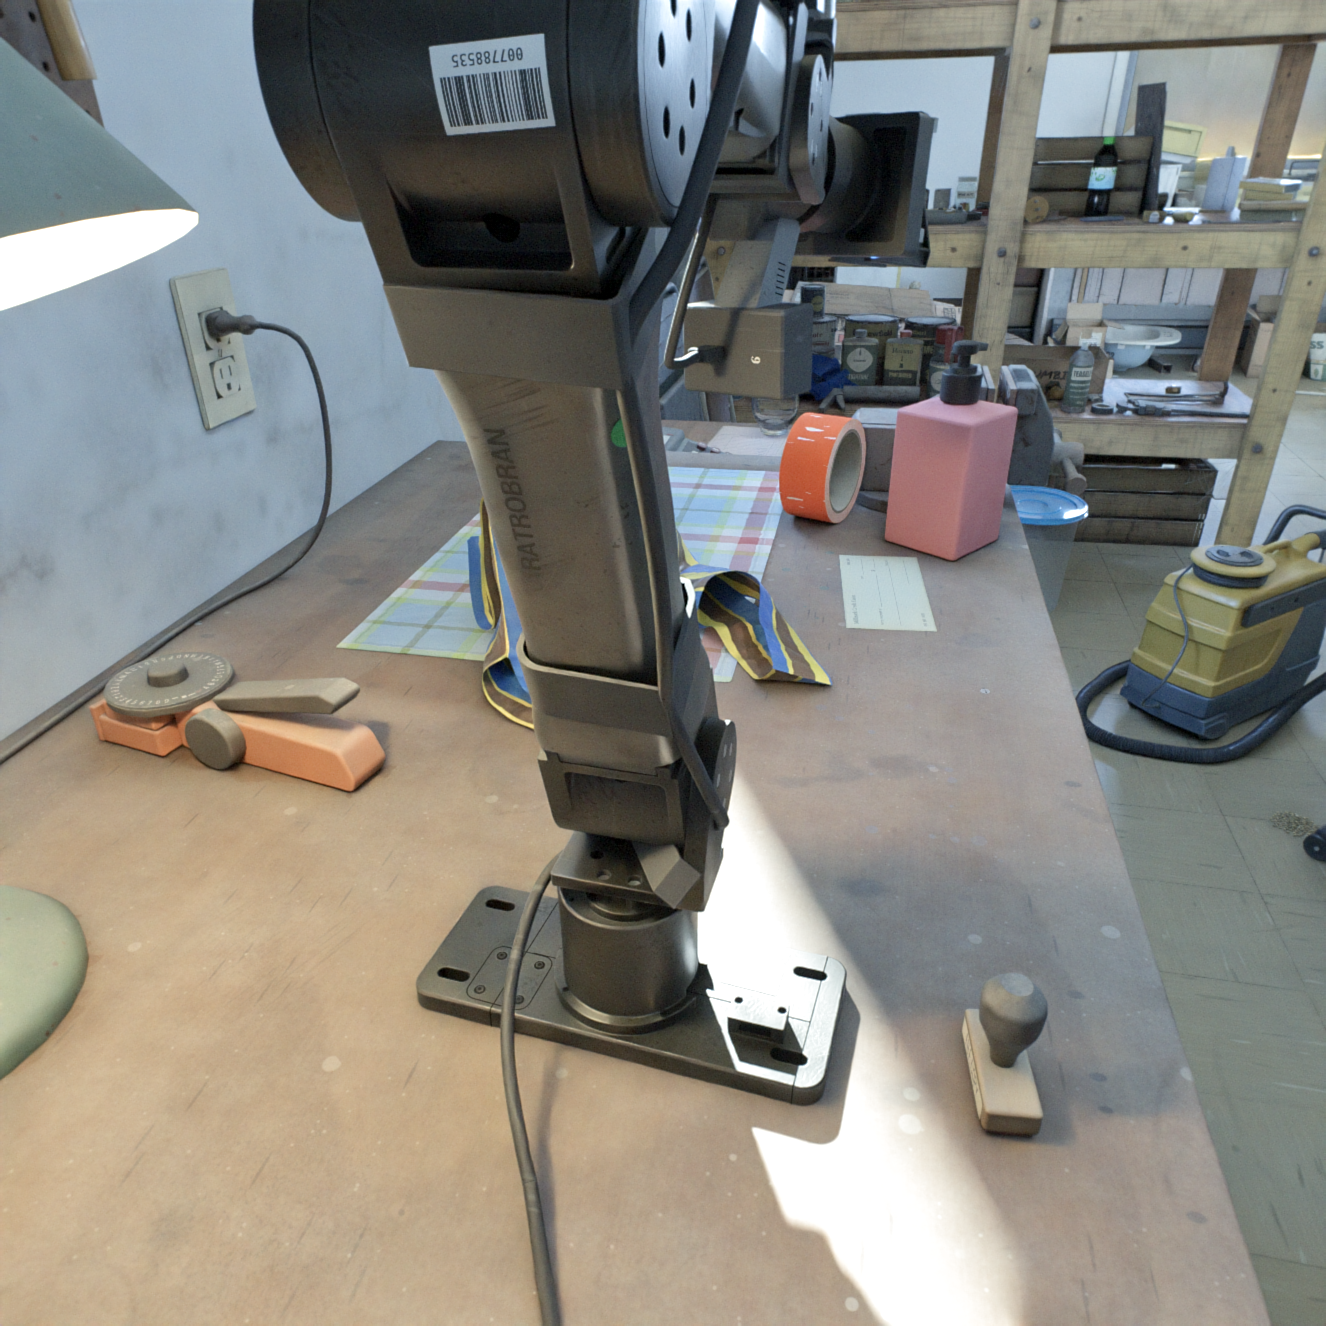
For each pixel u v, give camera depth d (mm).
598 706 353
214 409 842
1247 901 1759
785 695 700
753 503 1051
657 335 283
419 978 459
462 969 463
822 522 1001
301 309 964
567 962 437
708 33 244
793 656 719
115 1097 419
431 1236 364
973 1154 390
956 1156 389
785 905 513
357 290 1063
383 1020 451
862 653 754
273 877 538
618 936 408
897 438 903
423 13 205
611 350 238
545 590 321
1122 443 2963
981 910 508
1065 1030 442
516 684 717
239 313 873
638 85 200
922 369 3309
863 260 658
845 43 2641
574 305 232
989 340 2868
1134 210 2894
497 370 254
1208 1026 1521
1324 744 2191
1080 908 509
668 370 2215
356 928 503
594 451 275
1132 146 2825
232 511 884
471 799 597
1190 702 2153
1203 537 3261
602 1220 368
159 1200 379
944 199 3145
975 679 717
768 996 447
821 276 5656
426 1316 340
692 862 399
